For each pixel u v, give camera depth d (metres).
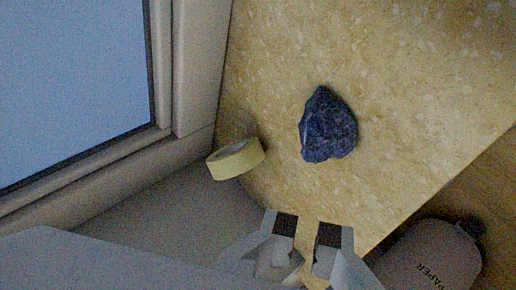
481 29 0.169
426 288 0.963
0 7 0.205
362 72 0.231
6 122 0.259
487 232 1.067
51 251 0.115
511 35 0.161
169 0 0.263
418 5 0.186
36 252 0.114
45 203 0.315
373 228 0.289
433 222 1.146
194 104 0.356
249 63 0.316
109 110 0.322
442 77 0.194
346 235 0.152
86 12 0.243
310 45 0.253
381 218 0.277
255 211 0.421
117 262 0.114
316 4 0.234
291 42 0.266
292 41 0.265
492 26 0.165
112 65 0.290
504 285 1.101
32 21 0.222
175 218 0.396
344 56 0.236
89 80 0.285
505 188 0.968
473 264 1.063
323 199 0.322
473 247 1.082
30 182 0.308
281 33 0.270
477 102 0.185
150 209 0.397
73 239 0.121
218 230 0.398
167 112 0.354
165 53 0.297
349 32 0.225
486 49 0.171
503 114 0.178
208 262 0.375
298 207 0.360
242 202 0.424
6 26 0.214
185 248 0.379
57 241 0.119
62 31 0.241
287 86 0.291
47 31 0.234
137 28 0.281
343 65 0.239
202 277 0.113
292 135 0.315
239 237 0.398
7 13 0.209
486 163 0.979
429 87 0.202
